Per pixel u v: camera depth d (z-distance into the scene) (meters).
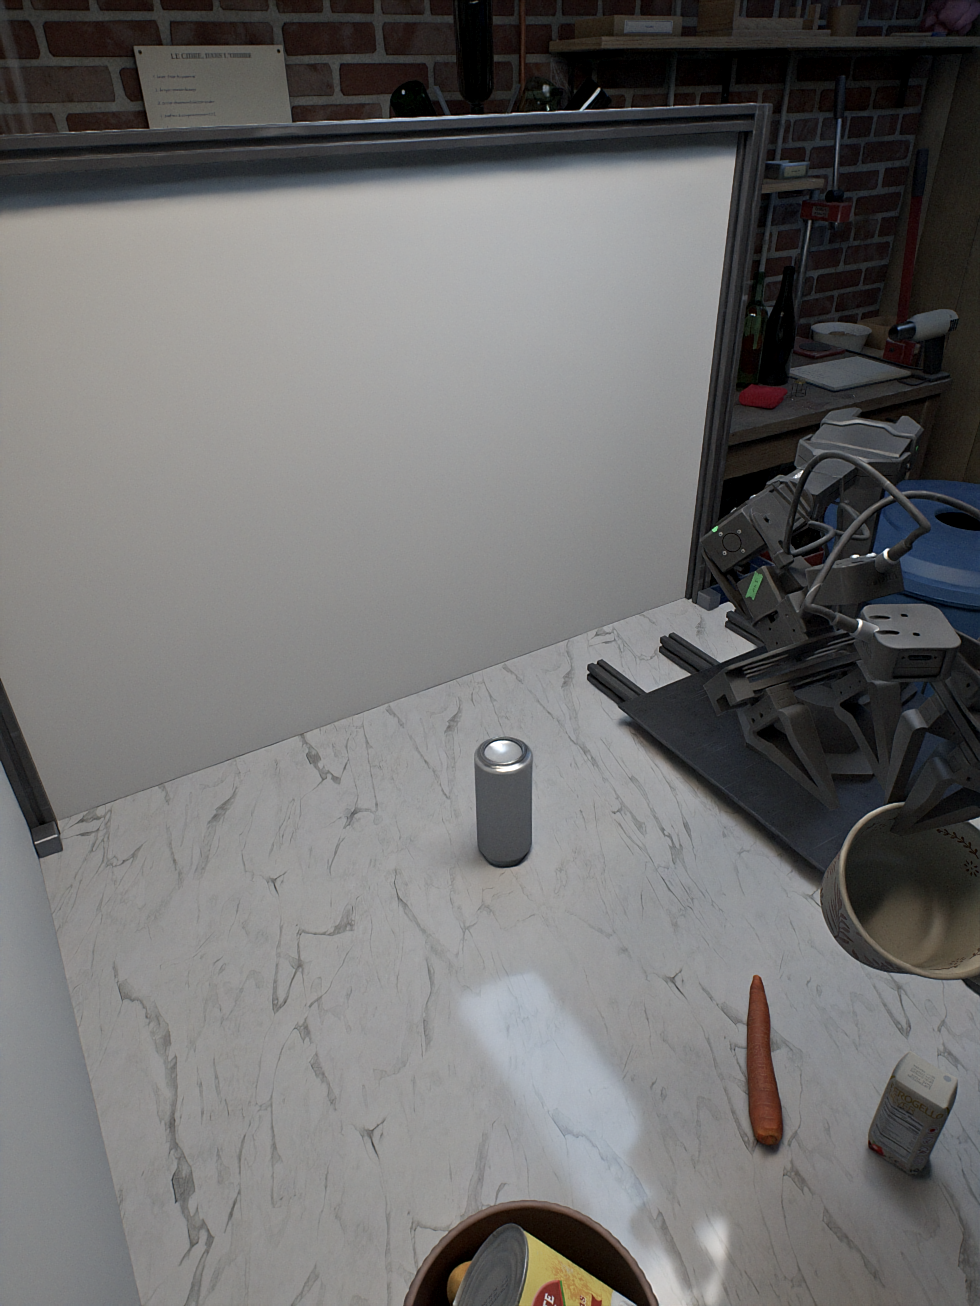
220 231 0.905
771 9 2.343
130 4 1.674
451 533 1.235
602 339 1.217
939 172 2.791
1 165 0.763
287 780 1.177
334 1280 0.681
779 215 2.674
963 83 2.652
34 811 1.071
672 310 1.258
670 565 1.510
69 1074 0.712
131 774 1.145
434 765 1.196
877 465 0.836
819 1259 0.686
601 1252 0.561
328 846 1.072
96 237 0.850
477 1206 0.724
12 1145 0.443
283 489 1.072
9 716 0.993
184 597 1.070
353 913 0.984
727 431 1.388
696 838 1.070
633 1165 0.749
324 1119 0.788
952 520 2.205
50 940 0.897
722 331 1.311
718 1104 0.792
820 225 2.778
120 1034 0.864
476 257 1.064
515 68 2.087
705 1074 0.816
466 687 1.350
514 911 0.982
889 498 0.543
